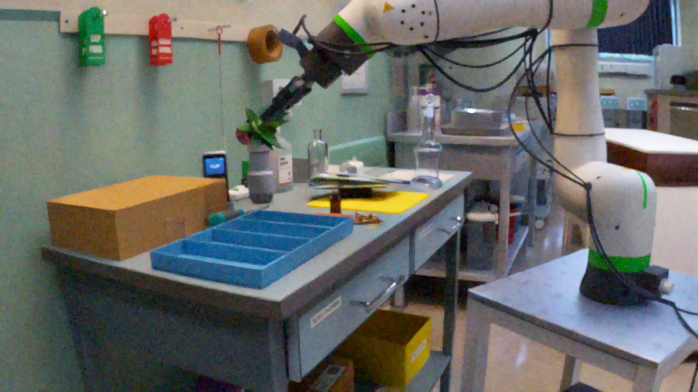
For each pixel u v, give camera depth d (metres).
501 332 2.265
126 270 0.782
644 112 8.203
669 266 1.704
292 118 1.723
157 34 1.094
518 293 1.025
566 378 1.320
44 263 0.916
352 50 0.946
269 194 1.236
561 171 1.105
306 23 1.759
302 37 1.634
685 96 3.406
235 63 1.432
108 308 0.865
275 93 1.548
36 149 0.889
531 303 0.970
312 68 0.965
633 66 8.078
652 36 7.751
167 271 0.766
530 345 2.117
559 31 1.049
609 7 0.829
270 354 0.710
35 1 0.844
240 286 0.710
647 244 0.907
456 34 0.846
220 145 1.402
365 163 2.218
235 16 1.412
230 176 1.450
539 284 1.065
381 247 0.959
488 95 4.727
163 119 1.201
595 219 0.958
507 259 2.588
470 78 4.022
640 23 7.822
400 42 0.843
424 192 1.327
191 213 0.970
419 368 1.622
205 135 1.344
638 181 0.890
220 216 1.001
